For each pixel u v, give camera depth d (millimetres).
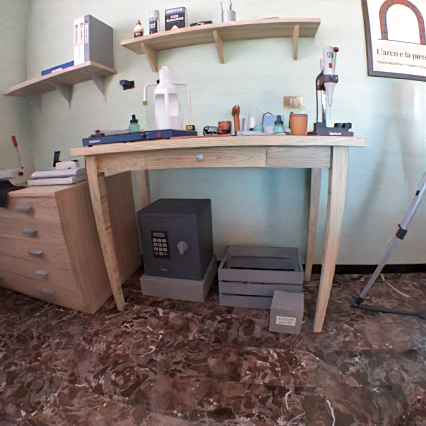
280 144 840
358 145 779
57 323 1161
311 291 1405
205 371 909
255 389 809
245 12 1251
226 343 1062
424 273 1400
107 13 1407
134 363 946
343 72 1235
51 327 1125
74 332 1108
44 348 974
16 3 1380
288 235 1575
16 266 1249
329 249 951
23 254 1197
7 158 1608
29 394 716
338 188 877
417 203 930
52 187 1142
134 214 1742
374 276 1120
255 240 1633
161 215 1326
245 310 1290
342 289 1384
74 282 1145
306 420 655
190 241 1332
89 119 1654
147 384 842
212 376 883
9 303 1283
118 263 1537
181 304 1366
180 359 975
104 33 1341
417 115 1190
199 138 895
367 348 919
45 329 1104
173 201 1561
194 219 1290
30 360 888
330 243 943
